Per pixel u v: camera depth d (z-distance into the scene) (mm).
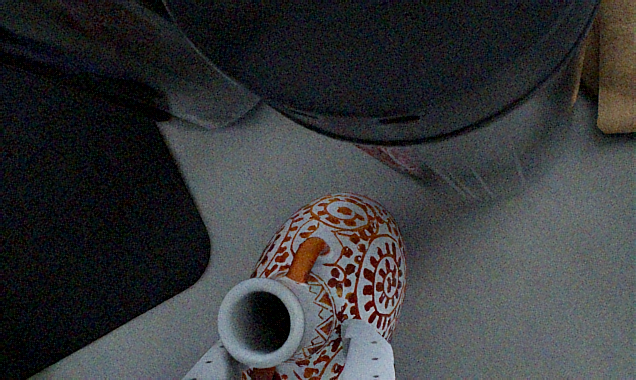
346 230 291
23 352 403
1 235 405
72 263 395
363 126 145
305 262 270
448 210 353
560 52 147
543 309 344
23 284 402
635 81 309
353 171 363
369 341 259
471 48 132
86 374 397
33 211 400
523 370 346
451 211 353
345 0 137
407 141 162
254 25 141
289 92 140
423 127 149
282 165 371
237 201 377
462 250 352
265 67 141
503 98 147
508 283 347
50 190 398
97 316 392
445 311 354
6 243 404
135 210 386
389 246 300
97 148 391
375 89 136
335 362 289
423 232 356
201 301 382
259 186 374
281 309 348
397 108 135
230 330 256
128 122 387
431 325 355
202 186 381
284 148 371
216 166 379
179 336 385
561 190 341
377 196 361
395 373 249
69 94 395
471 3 132
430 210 355
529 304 345
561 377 342
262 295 274
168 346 386
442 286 354
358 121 140
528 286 345
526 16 130
